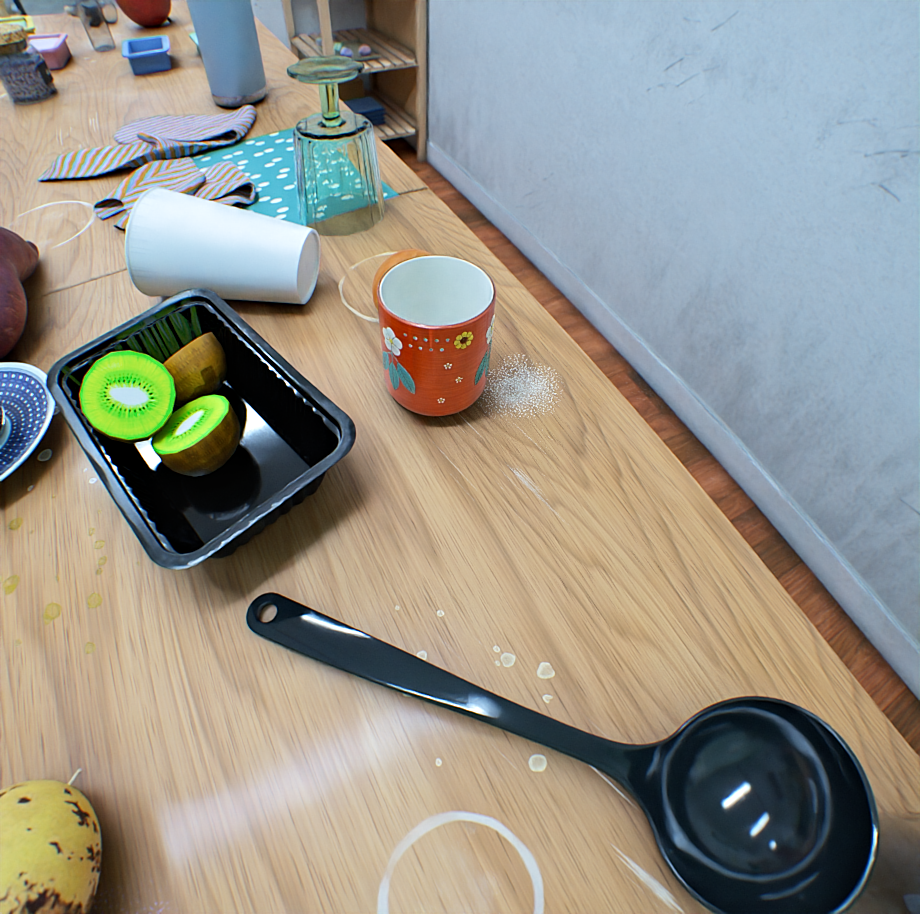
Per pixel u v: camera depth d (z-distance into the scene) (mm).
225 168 558
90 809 207
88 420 290
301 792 239
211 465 317
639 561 318
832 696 272
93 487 329
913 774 249
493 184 2054
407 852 227
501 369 404
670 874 224
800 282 1077
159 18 923
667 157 1265
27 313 427
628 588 308
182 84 752
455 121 2119
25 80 684
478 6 1672
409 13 2054
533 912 214
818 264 1023
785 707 228
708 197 1206
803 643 290
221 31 604
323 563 308
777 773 233
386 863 224
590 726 263
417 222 519
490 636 288
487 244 2062
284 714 259
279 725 256
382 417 373
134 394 305
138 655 270
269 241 388
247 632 282
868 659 1173
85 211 526
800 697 272
